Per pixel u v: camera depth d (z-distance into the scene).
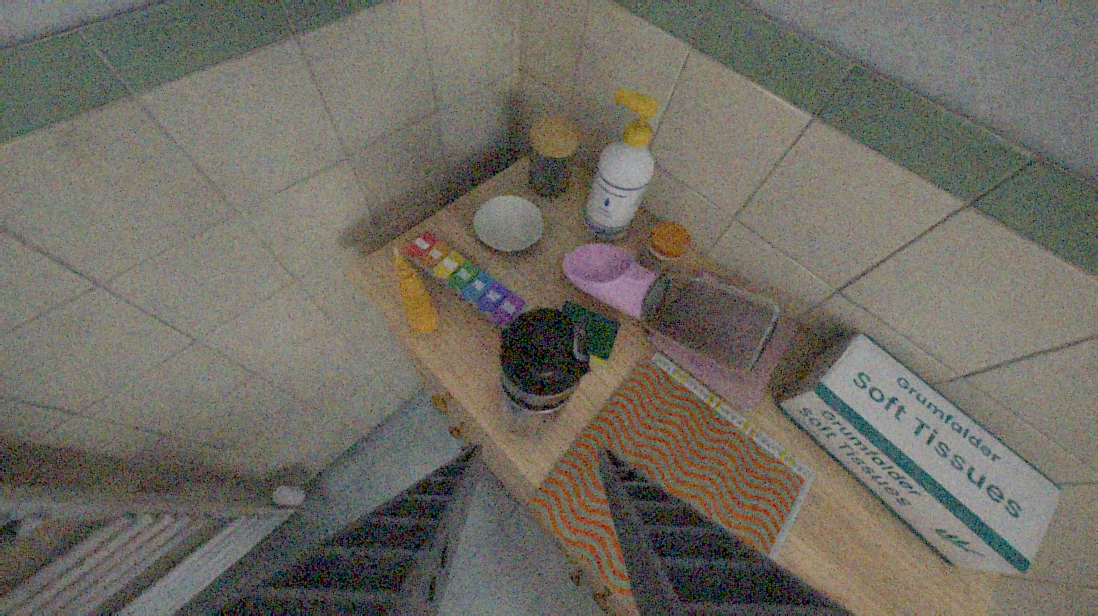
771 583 0.077
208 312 0.544
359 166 0.558
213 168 0.428
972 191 0.344
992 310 0.386
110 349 0.481
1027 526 0.383
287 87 0.426
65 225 0.371
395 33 0.469
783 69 0.390
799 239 0.483
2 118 0.301
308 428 0.959
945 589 0.417
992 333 0.398
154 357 0.531
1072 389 0.378
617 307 0.509
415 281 0.423
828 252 0.467
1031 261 0.344
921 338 0.450
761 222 0.506
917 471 0.400
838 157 0.402
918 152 0.355
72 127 0.331
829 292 0.497
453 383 0.483
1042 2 0.268
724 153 0.486
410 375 1.181
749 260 0.554
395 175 0.616
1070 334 0.355
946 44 0.310
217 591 1.041
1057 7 0.265
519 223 0.599
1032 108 0.299
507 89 0.664
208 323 0.555
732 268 0.584
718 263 0.598
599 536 0.415
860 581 0.415
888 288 0.443
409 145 0.596
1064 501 0.445
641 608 0.085
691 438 0.468
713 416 0.482
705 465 0.455
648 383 0.496
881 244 0.422
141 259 0.438
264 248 0.539
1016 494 0.397
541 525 1.010
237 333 0.605
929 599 0.412
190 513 0.685
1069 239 0.320
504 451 0.451
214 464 0.788
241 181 0.458
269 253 0.549
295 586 0.076
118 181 0.377
